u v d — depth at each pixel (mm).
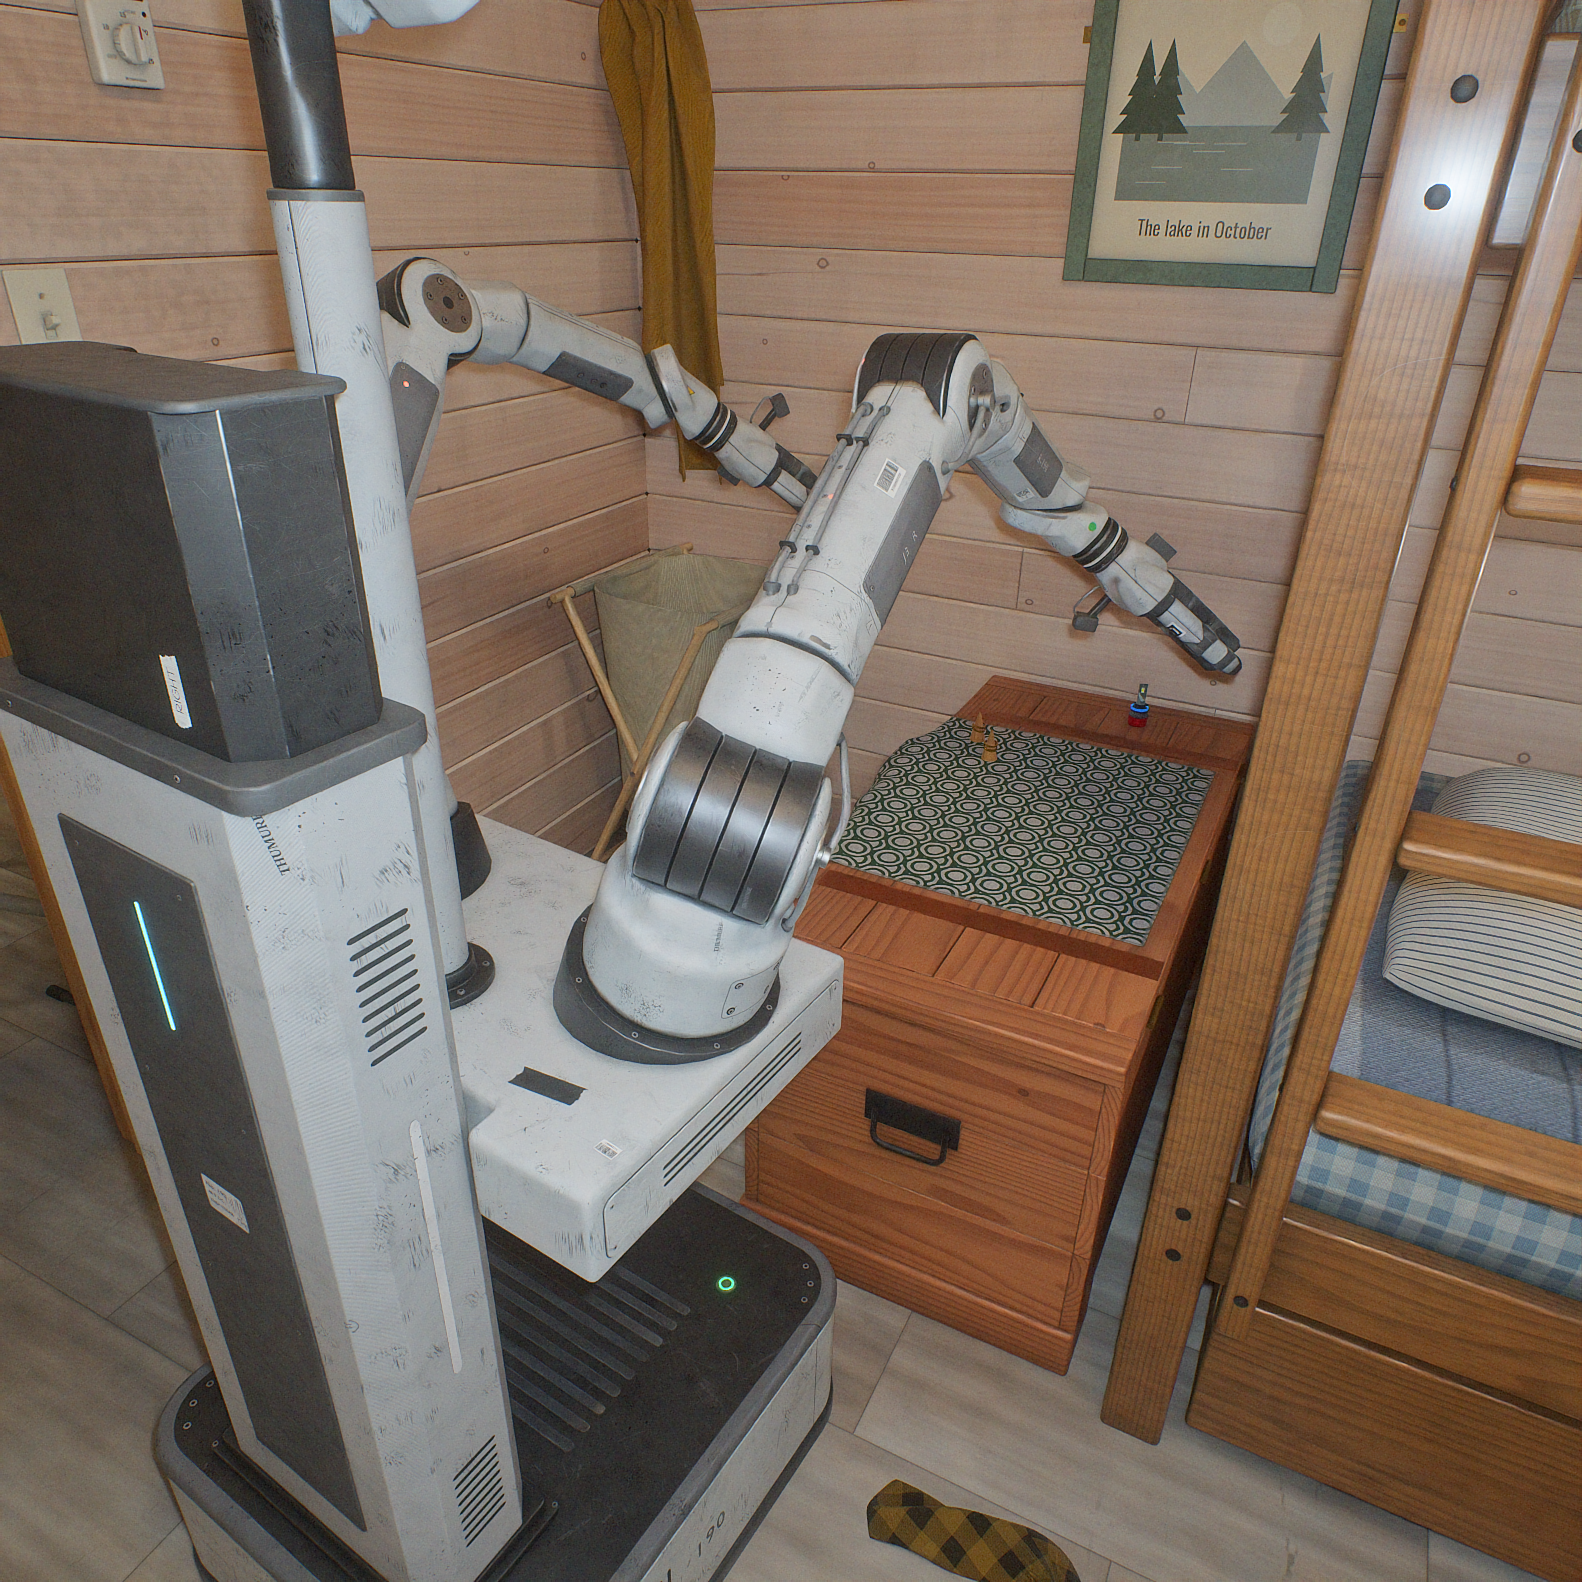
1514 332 711
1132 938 1387
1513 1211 1068
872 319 2035
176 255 1388
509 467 2002
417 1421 820
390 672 766
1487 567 1759
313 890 611
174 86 1338
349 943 641
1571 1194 916
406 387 1072
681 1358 1141
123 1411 1354
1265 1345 1214
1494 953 1214
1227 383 1819
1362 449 822
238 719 579
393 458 718
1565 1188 918
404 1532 874
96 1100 1812
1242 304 1764
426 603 1896
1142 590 1242
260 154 1454
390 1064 695
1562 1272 1067
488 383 1909
